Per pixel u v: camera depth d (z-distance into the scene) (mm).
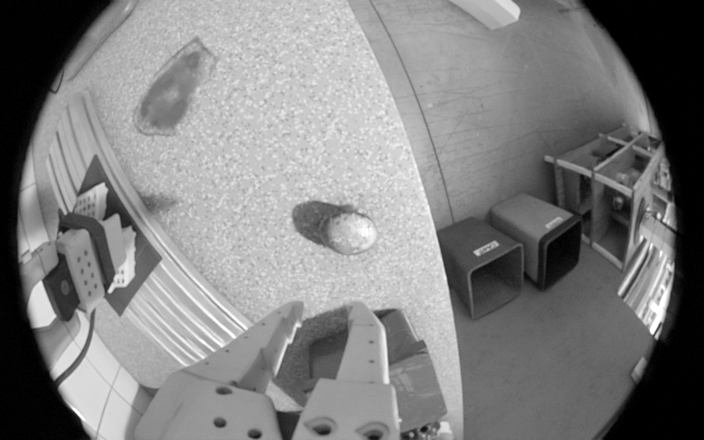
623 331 454
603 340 525
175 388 52
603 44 763
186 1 138
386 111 218
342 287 276
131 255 182
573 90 1034
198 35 164
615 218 841
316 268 265
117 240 145
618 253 774
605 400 298
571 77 994
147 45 151
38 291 133
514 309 980
